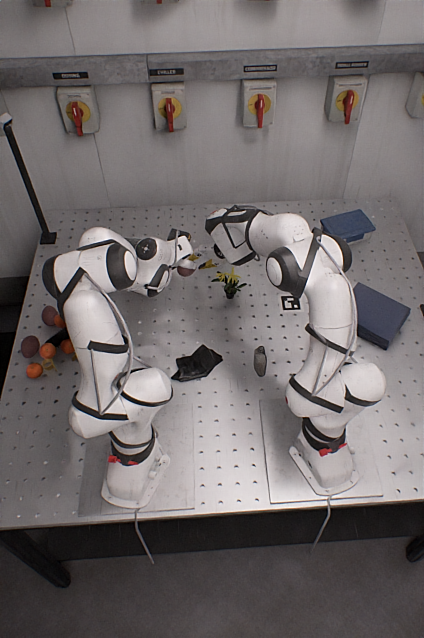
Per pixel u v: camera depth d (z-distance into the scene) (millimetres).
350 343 1162
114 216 2205
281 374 1722
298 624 2036
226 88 2120
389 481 1499
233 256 1566
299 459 1514
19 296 2980
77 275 1142
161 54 1971
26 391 1672
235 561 2178
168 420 1599
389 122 2317
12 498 1458
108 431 1234
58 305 1149
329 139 2357
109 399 1200
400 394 1679
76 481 1490
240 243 1555
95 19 1870
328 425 1347
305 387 1236
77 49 1945
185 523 2048
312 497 1455
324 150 2400
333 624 2037
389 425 1610
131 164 2361
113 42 1937
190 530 2031
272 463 1516
